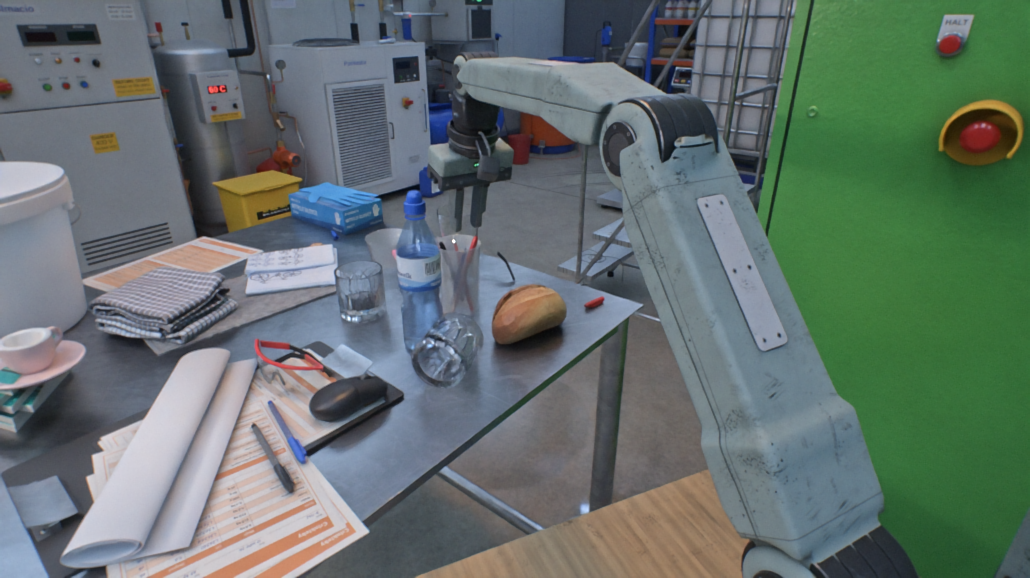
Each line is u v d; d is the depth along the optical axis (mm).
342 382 799
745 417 383
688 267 403
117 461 712
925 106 775
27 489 656
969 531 915
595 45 6377
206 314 1017
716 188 433
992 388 832
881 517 998
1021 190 742
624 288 3302
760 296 411
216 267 1269
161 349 954
